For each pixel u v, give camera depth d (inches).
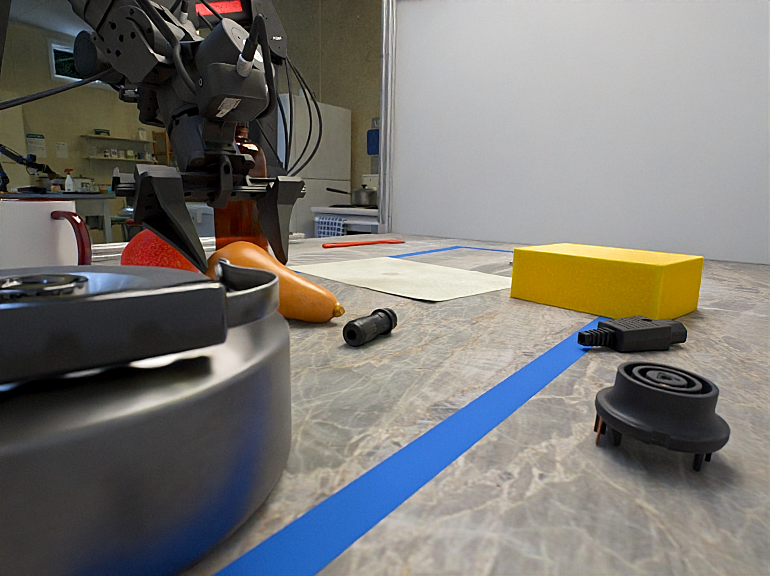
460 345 14.14
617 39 37.25
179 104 17.22
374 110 135.50
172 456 4.98
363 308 18.42
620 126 37.97
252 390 5.96
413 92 49.30
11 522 4.11
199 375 5.42
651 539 6.25
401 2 48.68
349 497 6.97
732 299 21.51
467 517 6.61
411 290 21.92
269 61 14.25
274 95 15.09
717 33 33.42
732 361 13.23
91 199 186.87
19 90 244.49
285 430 7.19
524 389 11.00
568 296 18.81
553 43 40.20
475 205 46.76
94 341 4.72
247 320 5.99
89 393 4.71
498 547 6.05
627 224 38.66
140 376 5.10
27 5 216.54
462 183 47.30
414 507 6.79
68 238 20.38
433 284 23.49
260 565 5.67
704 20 33.76
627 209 38.50
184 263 18.09
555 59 40.28
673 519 6.65
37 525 4.22
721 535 6.35
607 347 14.24
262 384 6.19
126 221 203.59
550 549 6.04
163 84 17.75
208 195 16.87
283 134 120.72
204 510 5.41
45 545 4.29
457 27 45.31
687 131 35.29
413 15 48.04
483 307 18.99
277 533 6.21
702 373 12.27
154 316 5.05
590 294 18.11
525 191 43.48
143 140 288.79
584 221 40.68
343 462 7.89
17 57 242.05
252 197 17.89
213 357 5.83
